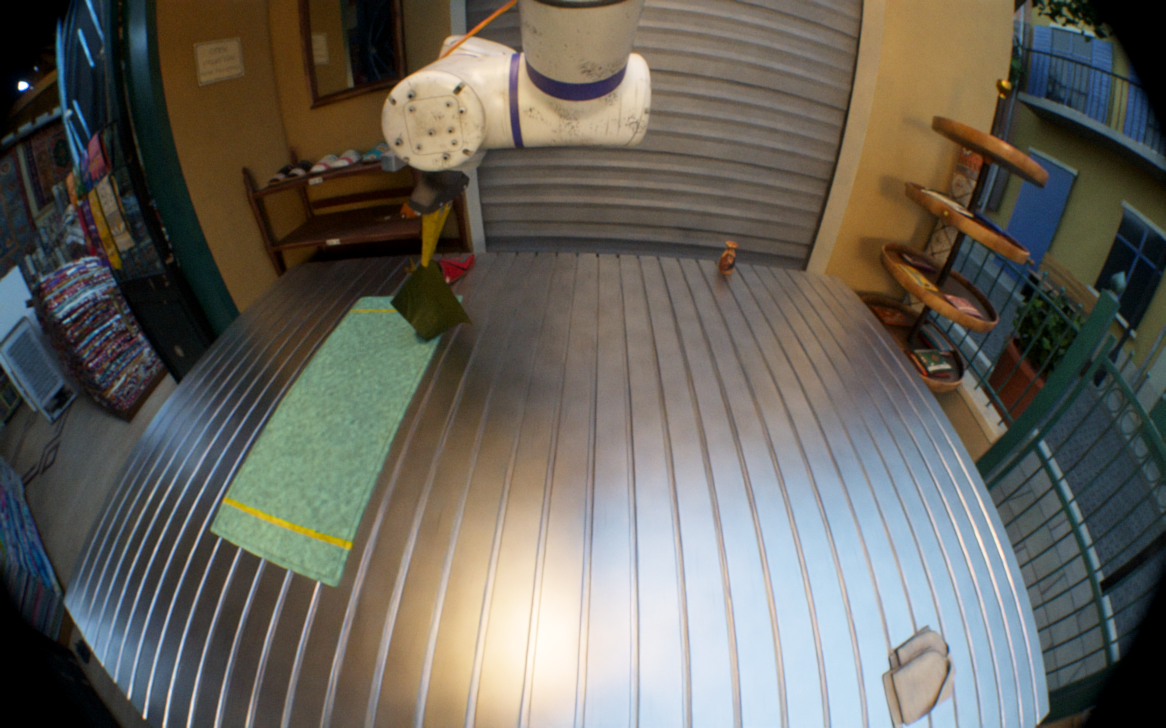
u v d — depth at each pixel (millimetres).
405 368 653
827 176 1248
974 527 355
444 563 395
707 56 1007
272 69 842
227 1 463
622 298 856
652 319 782
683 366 672
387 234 1045
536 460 519
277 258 1131
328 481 460
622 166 1353
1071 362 483
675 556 409
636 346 714
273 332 749
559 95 248
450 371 655
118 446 1105
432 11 805
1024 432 685
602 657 316
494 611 354
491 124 280
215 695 173
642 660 312
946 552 340
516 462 515
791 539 411
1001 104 428
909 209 1087
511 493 477
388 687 265
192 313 904
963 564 315
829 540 409
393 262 1004
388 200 1286
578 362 678
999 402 850
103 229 552
